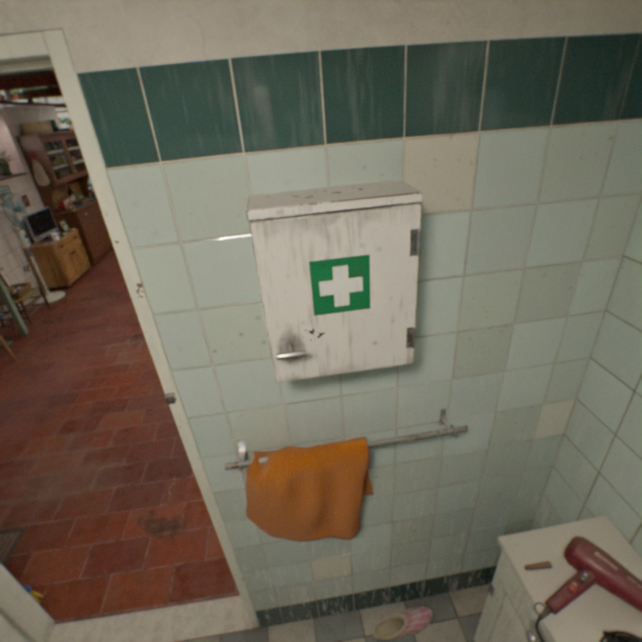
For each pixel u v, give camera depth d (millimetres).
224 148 683
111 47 592
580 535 1012
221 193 721
